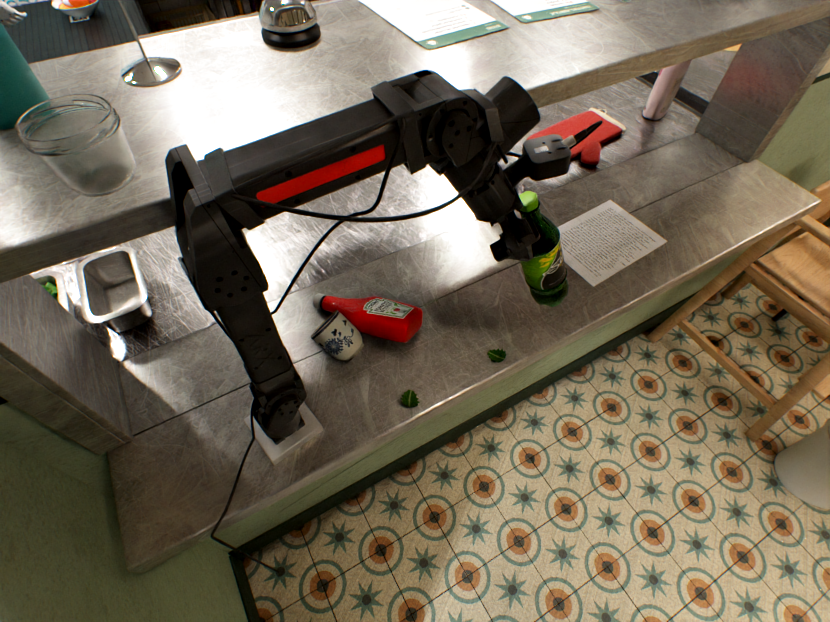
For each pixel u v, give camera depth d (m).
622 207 1.064
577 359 1.739
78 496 0.713
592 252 0.975
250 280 0.417
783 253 1.492
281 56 0.621
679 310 1.752
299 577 1.391
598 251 0.977
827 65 1.030
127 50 0.626
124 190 0.450
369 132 0.373
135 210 0.436
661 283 0.927
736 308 2.039
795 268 1.453
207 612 0.996
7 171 0.466
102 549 0.712
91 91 0.561
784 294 1.423
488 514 1.508
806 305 1.387
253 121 0.526
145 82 0.565
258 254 0.956
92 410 0.623
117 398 0.724
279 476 0.686
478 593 1.373
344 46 0.642
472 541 1.459
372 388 0.776
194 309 0.869
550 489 1.559
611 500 1.540
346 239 0.986
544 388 1.785
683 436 1.678
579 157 1.177
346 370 0.796
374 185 1.096
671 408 1.745
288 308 0.874
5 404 0.556
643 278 0.934
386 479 1.569
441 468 1.595
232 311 0.455
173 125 0.519
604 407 1.743
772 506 1.535
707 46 0.704
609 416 1.721
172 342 0.824
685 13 0.733
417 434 1.429
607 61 0.628
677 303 1.909
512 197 0.547
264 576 1.391
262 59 0.616
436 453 1.627
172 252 0.956
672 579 1.402
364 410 0.752
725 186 1.117
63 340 0.628
